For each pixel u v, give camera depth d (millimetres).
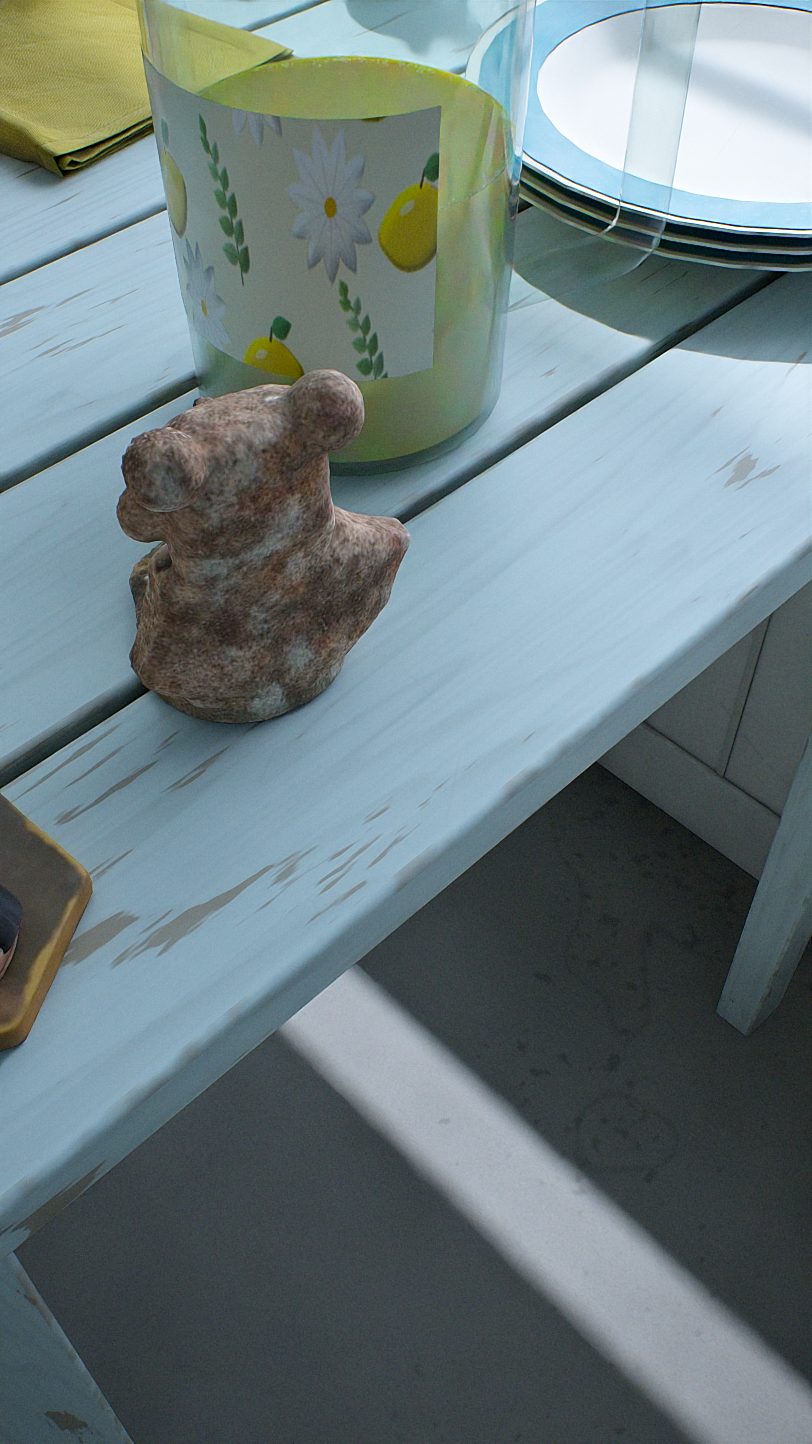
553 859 1235
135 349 483
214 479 301
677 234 485
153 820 351
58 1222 1022
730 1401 944
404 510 431
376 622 397
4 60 618
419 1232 1019
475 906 1203
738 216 481
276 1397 945
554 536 421
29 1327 410
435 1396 946
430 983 1153
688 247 491
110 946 327
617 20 592
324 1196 1036
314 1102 1084
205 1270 1000
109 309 499
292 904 334
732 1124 1074
